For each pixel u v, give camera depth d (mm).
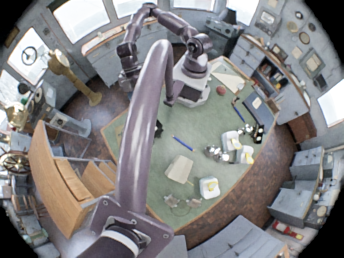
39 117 521
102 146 1374
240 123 524
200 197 414
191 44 283
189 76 410
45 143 412
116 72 1518
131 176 59
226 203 1042
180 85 404
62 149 1328
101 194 740
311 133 631
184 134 519
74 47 944
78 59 1195
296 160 907
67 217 244
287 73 672
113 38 979
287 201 553
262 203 928
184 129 527
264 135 490
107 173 1013
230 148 435
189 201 395
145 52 1541
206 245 703
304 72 475
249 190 1059
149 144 72
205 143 499
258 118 505
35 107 477
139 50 1431
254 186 1067
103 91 1712
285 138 1248
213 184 357
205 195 364
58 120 799
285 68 717
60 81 1185
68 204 280
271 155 1189
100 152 1345
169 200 392
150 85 81
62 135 1460
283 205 572
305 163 623
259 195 996
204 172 454
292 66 660
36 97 472
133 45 213
